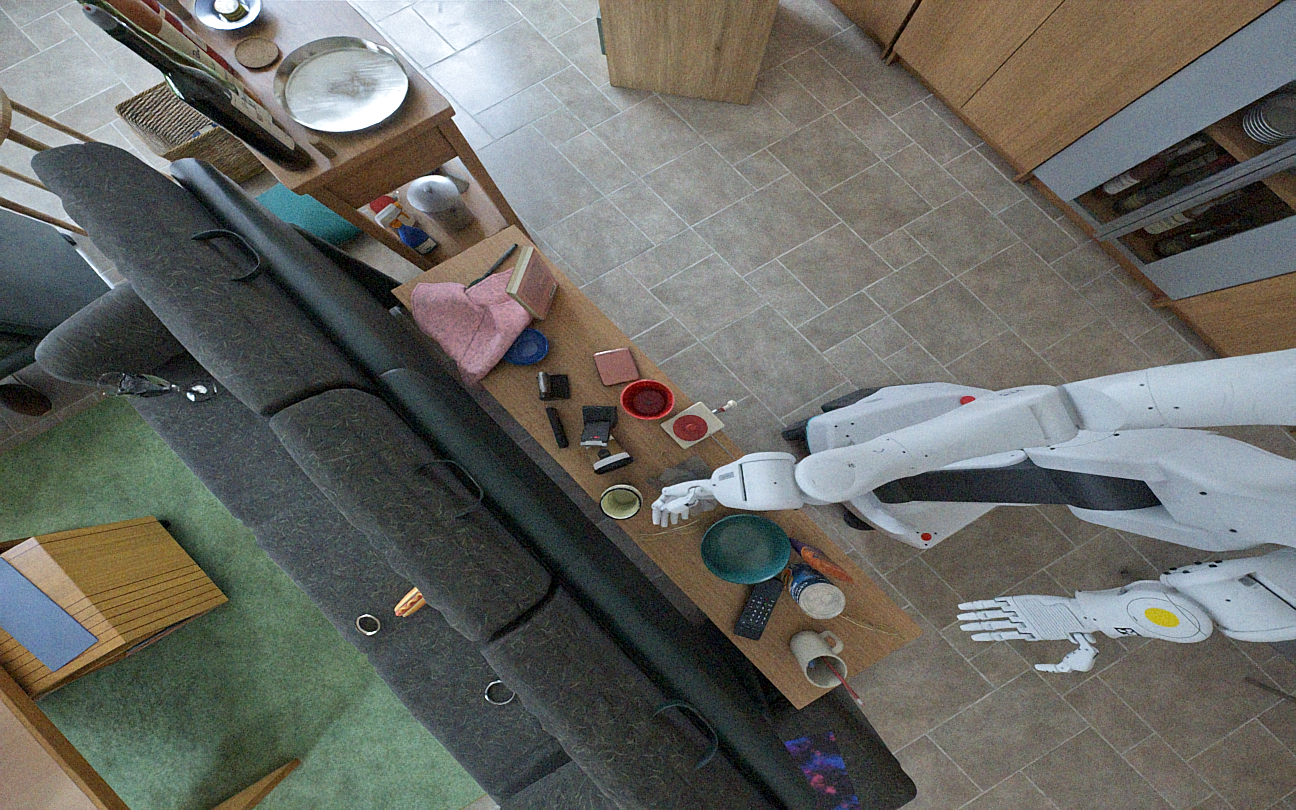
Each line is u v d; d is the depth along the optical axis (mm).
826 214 1577
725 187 1583
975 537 1493
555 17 1630
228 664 1440
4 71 1604
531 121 1599
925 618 1473
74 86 1601
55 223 1305
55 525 1472
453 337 903
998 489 849
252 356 615
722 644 1258
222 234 666
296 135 858
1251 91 1024
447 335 901
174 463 1489
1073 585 1482
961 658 1462
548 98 1606
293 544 1088
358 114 859
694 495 611
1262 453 530
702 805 580
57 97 1598
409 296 914
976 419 526
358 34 874
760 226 1573
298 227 1022
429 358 1125
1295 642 1087
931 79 1527
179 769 1415
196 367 1124
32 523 1474
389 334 870
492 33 1625
